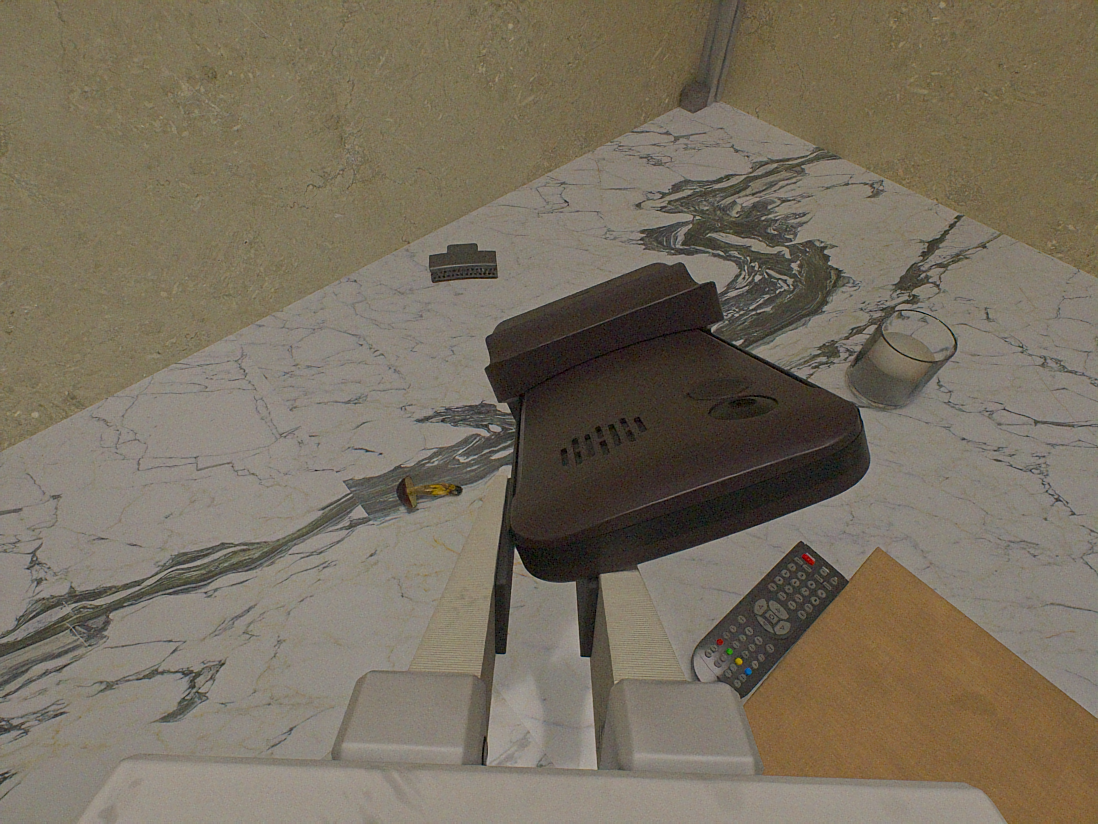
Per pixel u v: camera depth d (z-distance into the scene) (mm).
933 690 482
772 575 527
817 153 964
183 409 664
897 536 566
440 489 583
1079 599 529
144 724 475
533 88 806
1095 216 747
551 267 802
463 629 78
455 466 617
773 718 471
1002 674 489
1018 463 613
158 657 506
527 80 790
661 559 554
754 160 954
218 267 664
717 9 940
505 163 860
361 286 783
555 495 96
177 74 523
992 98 761
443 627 78
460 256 778
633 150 974
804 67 922
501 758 459
